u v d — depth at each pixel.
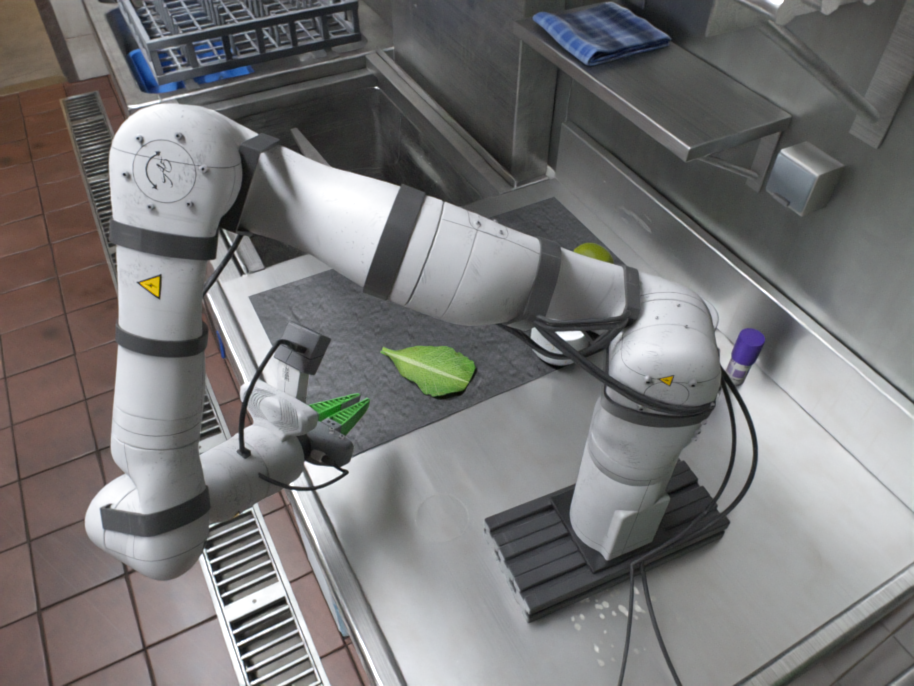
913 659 1.008
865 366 0.905
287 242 0.599
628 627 0.758
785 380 1.020
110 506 0.604
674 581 0.831
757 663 0.767
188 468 0.598
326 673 1.564
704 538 0.840
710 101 0.898
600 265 0.612
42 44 3.649
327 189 0.573
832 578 0.835
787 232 0.953
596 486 0.732
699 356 0.572
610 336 0.599
